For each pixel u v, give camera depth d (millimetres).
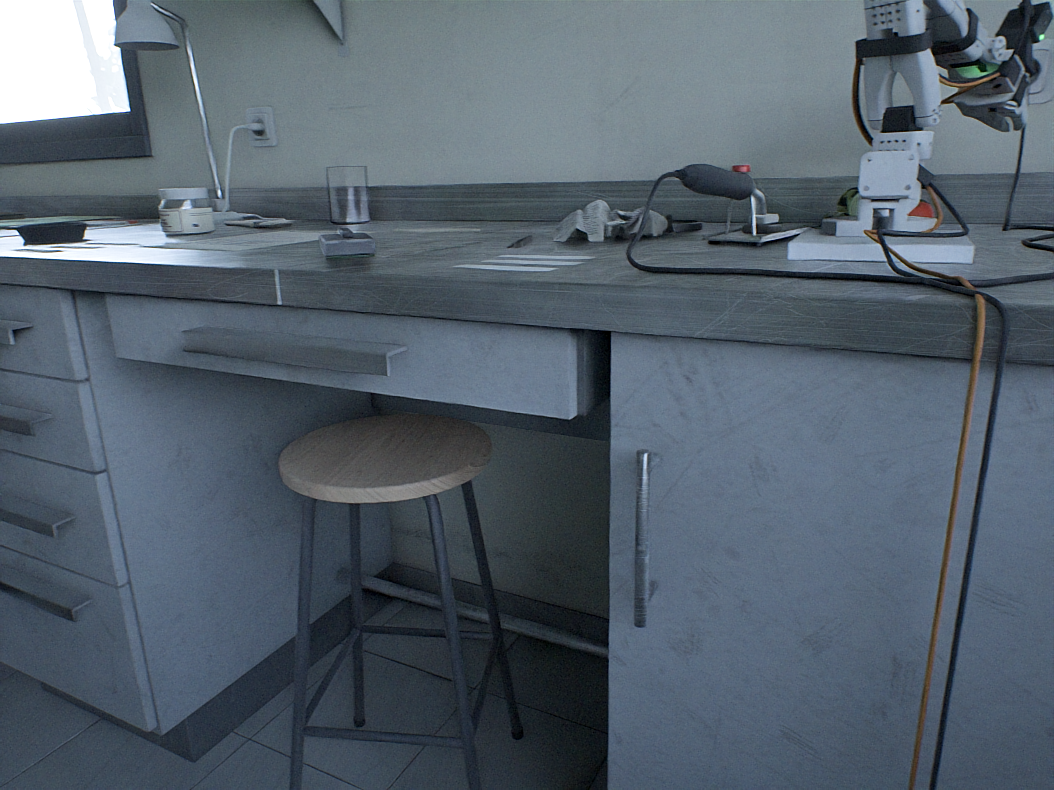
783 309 564
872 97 800
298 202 1645
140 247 1097
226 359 901
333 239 877
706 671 702
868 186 743
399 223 1448
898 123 791
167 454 1204
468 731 1035
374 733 1063
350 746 1357
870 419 575
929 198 1088
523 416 1474
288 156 1654
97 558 1161
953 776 618
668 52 1225
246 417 1341
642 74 1253
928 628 596
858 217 764
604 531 1527
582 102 1314
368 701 1471
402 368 777
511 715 1341
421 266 781
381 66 1483
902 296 532
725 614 677
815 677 653
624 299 622
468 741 1037
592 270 713
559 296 649
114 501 1133
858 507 597
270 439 1398
